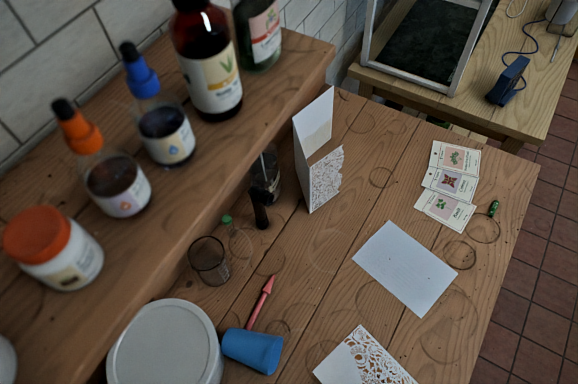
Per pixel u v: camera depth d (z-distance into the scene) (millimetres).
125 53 317
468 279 825
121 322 350
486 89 1129
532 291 1710
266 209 927
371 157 994
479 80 1149
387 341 767
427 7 1329
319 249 871
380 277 833
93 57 473
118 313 349
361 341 766
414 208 916
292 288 828
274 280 838
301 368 747
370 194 939
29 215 321
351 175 968
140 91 343
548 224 1871
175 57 522
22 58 404
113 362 637
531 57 1191
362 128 1044
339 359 751
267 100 475
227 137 448
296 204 932
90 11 445
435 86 1118
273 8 447
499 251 854
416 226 892
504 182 944
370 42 1133
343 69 1291
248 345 714
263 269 851
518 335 1619
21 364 329
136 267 370
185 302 683
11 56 393
